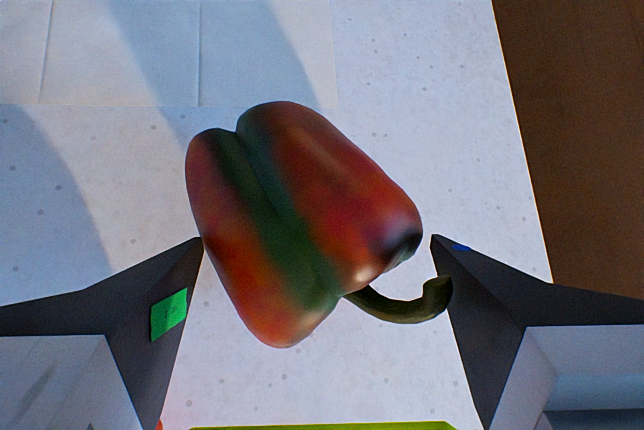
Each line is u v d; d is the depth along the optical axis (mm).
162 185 179
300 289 115
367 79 213
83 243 167
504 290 90
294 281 114
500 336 85
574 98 344
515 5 407
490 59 230
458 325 110
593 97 331
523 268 197
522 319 79
